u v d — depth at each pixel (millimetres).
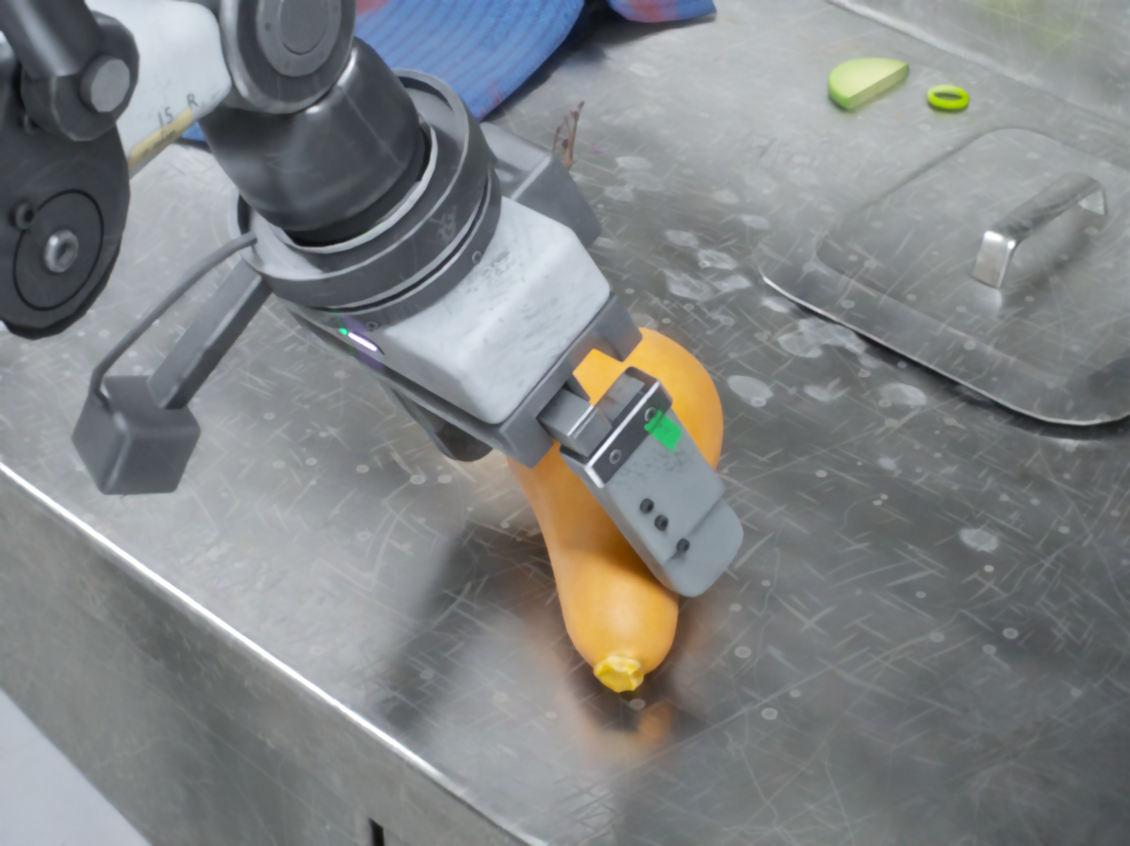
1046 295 878
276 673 730
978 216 920
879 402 838
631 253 911
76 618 829
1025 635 743
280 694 734
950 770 696
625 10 1051
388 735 706
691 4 1064
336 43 589
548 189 666
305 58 579
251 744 780
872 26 1059
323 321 642
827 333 871
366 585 759
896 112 995
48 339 863
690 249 914
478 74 1008
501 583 760
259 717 750
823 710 716
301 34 576
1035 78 1018
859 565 769
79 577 795
